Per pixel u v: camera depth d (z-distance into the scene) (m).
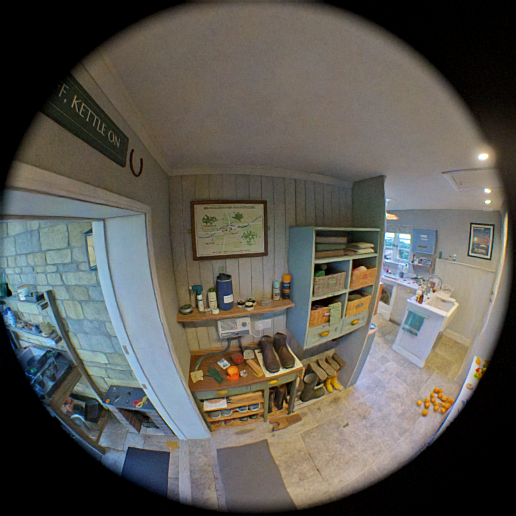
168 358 0.729
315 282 1.010
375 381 1.379
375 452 0.555
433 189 1.002
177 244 1.061
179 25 0.114
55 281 0.673
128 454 0.529
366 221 1.259
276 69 0.275
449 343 1.375
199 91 0.346
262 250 1.216
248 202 1.124
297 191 1.230
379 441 0.643
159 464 0.550
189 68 0.247
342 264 1.147
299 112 0.472
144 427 0.879
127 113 0.320
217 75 0.290
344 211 1.384
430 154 0.496
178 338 0.953
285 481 0.514
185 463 0.628
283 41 0.181
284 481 0.515
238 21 0.128
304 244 1.041
